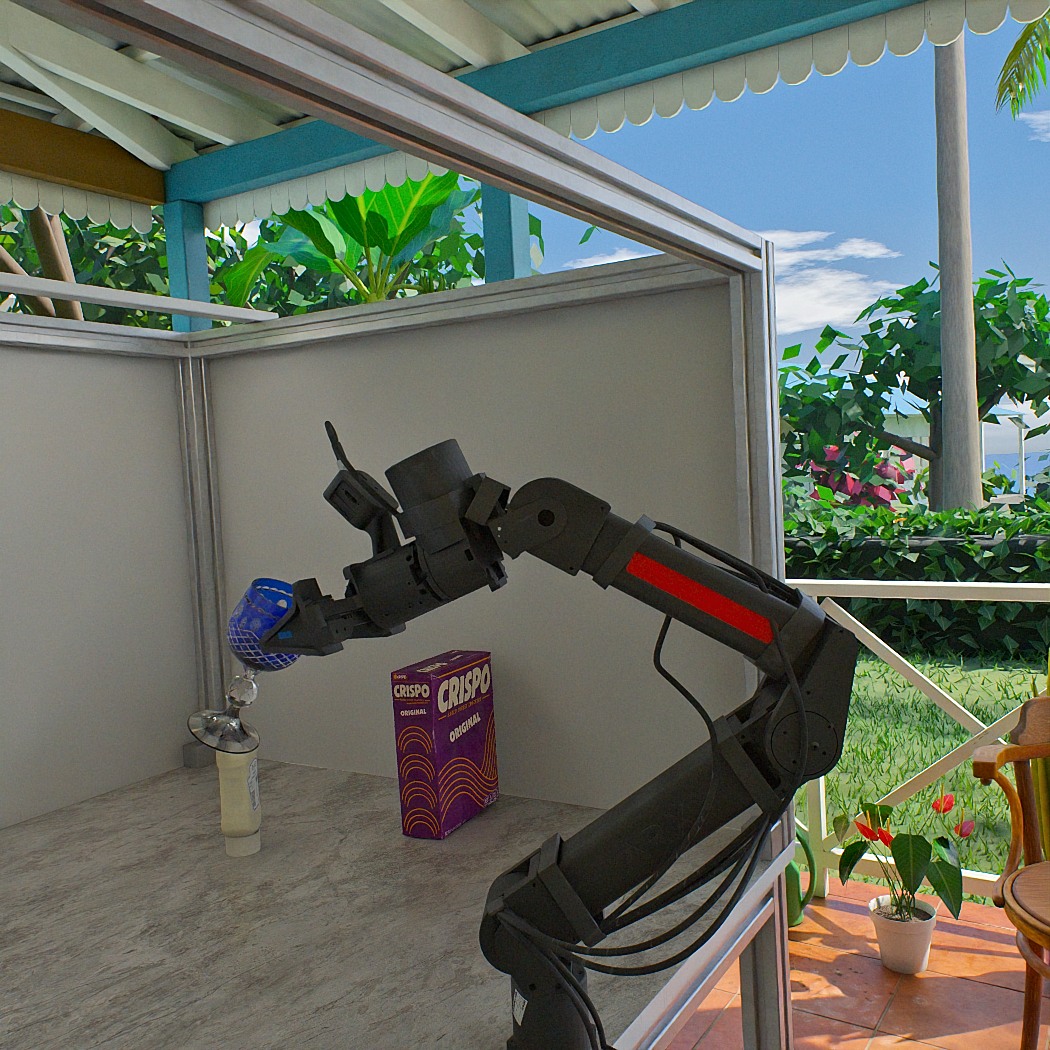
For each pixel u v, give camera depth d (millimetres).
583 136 3332
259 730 1699
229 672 1719
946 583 2780
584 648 1360
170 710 1665
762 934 1199
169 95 3765
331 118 596
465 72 3796
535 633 1399
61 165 3890
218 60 516
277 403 1620
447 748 1295
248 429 1658
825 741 747
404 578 784
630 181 864
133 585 1608
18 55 3304
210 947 1024
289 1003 906
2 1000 946
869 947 2709
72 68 3443
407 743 1287
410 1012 879
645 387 1285
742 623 762
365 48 574
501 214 3389
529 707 1414
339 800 1461
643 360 1283
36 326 1438
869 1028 2338
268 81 544
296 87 562
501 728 1441
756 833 736
